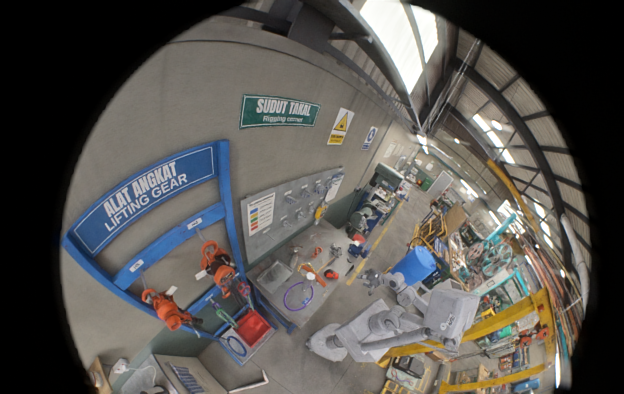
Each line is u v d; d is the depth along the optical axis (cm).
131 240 26.7
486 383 94.8
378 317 87.5
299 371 157.9
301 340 182.9
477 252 394.7
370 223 321.1
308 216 151.5
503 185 491.2
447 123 531.8
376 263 304.9
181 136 25.1
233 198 65.8
